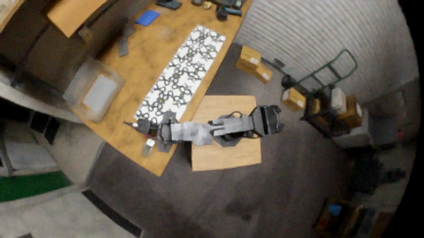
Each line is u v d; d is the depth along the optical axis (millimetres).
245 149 802
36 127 1124
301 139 1616
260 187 1406
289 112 1712
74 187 1029
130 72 707
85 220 714
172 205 1290
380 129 724
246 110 871
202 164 760
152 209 1253
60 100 583
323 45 1059
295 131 1641
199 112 842
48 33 334
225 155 784
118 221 1027
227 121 386
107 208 1111
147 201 1276
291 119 1685
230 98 884
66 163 1257
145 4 874
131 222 1150
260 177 1442
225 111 858
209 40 807
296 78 1798
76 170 1258
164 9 867
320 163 1528
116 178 1312
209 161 768
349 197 1295
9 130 659
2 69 150
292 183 1429
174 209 1277
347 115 996
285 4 994
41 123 1203
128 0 697
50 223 369
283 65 1757
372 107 901
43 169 888
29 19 197
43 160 983
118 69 707
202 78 729
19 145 711
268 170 1471
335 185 1411
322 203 1314
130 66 717
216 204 1326
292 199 1359
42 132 1233
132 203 1248
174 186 1356
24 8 142
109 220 950
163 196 1312
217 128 374
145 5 882
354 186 1232
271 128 385
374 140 824
